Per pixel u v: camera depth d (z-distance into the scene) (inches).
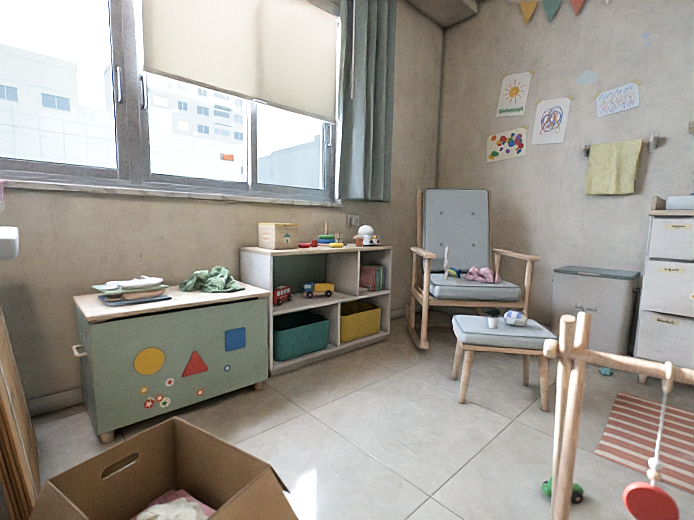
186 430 36.26
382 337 92.58
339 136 86.85
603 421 56.33
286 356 71.80
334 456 46.50
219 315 56.58
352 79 83.06
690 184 76.71
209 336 55.79
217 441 33.74
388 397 62.50
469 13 108.36
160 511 30.97
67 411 55.73
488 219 95.56
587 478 43.48
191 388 54.65
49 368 55.12
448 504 38.96
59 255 54.57
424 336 80.13
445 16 110.21
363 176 87.30
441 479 42.75
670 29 77.45
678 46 76.70
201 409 57.19
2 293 50.61
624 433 52.89
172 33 62.77
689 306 62.02
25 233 51.64
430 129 117.61
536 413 58.27
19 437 33.31
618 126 85.17
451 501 39.39
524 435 52.09
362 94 84.90
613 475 44.11
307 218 86.46
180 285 61.06
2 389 30.33
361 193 87.68
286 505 29.00
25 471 31.97
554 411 59.03
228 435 50.49
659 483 42.91
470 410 58.75
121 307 48.77
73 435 49.68
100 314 45.10
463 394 60.70
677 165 78.03
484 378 71.10
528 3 97.16
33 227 52.18
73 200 55.06
